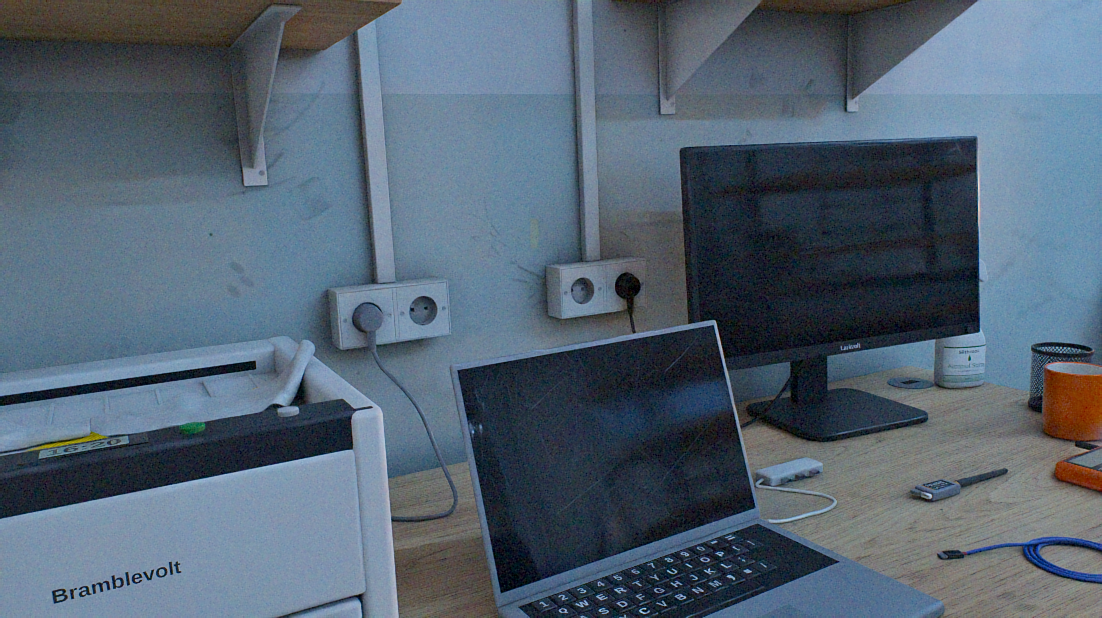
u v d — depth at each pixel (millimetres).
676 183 1319
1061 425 1164
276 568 642
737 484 911
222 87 989
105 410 797
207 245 1004
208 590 620
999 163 1690
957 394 1404
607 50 1228
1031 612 740
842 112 1468
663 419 880
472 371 784
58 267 934
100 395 854
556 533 795
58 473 565
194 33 885
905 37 1360
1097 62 1799
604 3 1216
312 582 657
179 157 977
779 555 829
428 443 1176
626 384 866
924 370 1567
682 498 873
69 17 778
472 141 1147
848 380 1520
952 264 1330
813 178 1215
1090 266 1890
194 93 976
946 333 1337
